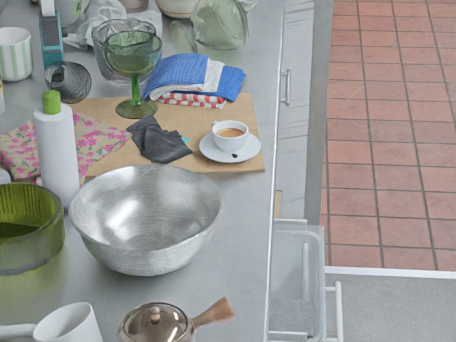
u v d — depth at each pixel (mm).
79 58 2258
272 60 2253
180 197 1709
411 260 3118
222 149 1880
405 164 3583
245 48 2304
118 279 1601
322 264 1975
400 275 3054
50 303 1553
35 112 1673
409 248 3169
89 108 2057
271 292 2146
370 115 3878
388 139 3728
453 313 2912
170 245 1515
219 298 1562
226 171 1862
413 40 4435
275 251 2090
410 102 3964
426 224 3277
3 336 1468
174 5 2395
